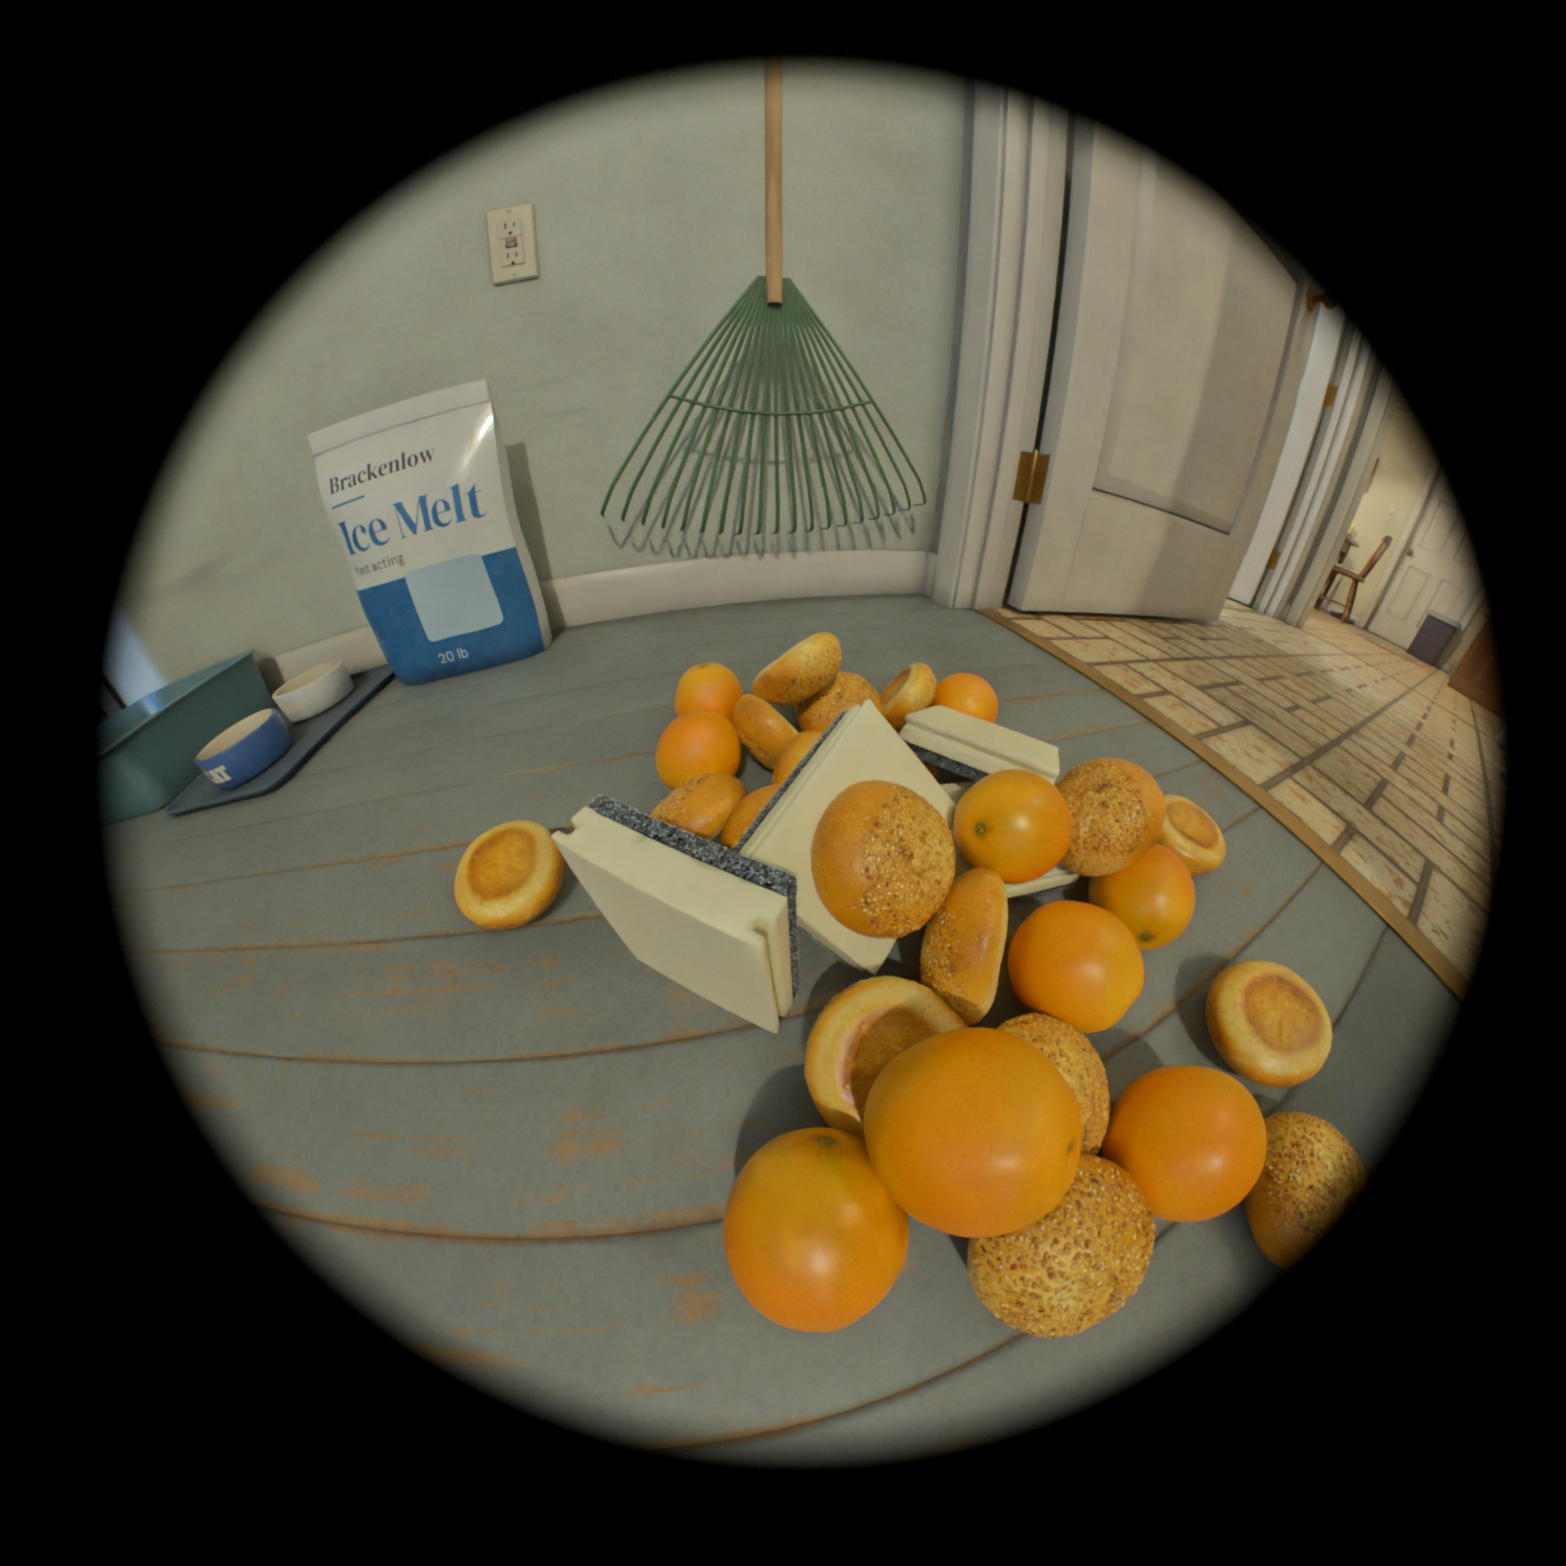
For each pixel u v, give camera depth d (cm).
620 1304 8.0
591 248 30.9
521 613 50.9
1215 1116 8.2
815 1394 5.9
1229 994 13.8
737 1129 14.0
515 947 20.1
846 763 19.1
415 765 33.7
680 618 65.4
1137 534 64.0
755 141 25.0
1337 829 25.3
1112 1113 11.4
